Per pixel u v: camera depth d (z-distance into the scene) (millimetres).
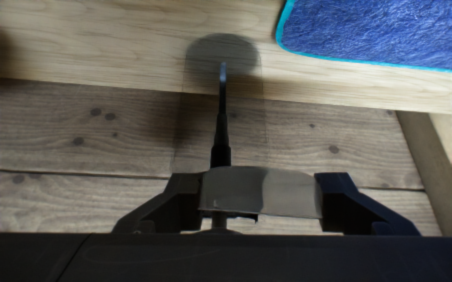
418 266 73
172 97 316
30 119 279
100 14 193
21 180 247
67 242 86
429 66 221
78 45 218
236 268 75
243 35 208
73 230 231
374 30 190
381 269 73
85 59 231
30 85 300
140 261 78
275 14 192
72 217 236
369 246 79
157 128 292
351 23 185
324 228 119
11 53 225
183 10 190
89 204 244
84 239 87
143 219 106
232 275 73
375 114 342
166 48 220
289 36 201
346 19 182
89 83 258
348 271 72
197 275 73
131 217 106
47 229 229
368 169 299
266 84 258
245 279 72
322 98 276
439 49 205
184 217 123
